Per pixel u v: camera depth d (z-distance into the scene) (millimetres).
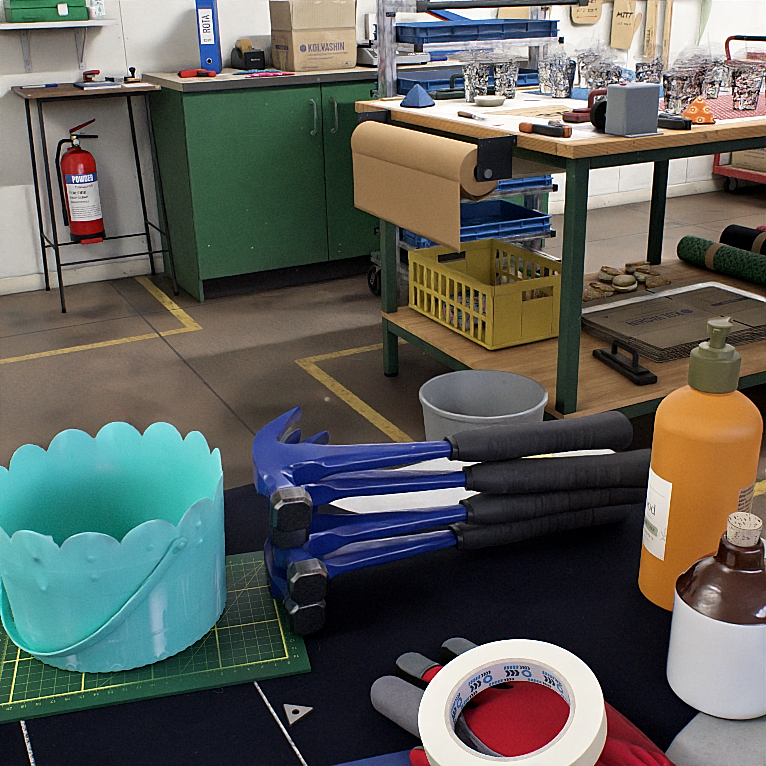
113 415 3108
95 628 716
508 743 619
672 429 745
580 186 2258
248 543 908
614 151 2207
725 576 660
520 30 3645
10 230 4313
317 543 806
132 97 4365
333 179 4273
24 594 719
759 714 675
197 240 4084
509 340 2911
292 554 773
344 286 4380
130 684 723
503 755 613
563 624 782
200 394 3251
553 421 879
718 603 654
